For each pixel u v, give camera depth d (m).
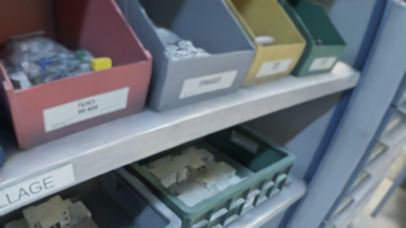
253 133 0.760
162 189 0.583
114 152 0.284
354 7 0.497
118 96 0.280
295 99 0.431
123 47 0.287
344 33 0.549
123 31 0.274
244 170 0.829
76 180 0.278
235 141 0.836
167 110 0.325
